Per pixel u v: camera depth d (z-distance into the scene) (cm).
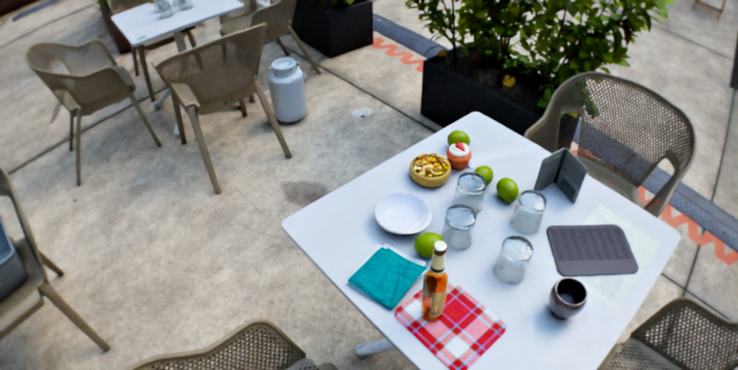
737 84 334.8
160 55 363.7
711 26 453.2
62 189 229.9
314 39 351.6
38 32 455.8
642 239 106.3
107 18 377.7
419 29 388.3
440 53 245.6
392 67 331.5
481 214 114.6
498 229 110.5
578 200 118.0
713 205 210.5
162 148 258.6
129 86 232.8
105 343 153.8
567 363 82.0
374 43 364.8
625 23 165.4
